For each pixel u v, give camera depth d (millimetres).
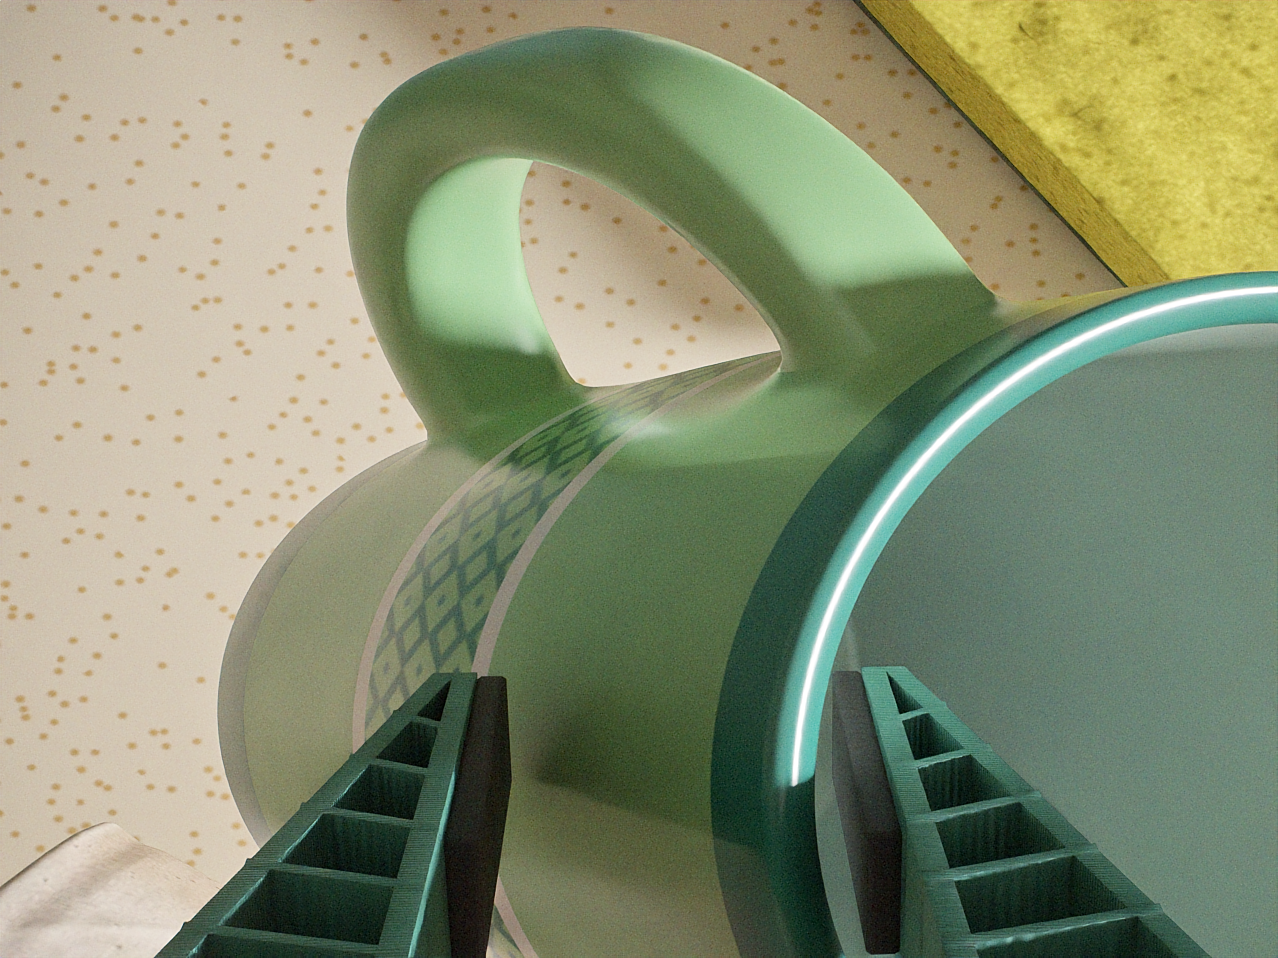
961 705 273
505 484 210
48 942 304
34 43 385
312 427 386
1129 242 358
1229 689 242
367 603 218
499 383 232
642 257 387
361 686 213
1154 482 232
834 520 160
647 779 169
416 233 217
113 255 386
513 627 190
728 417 187
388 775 160
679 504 179
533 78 187
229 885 140
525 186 386
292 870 142
